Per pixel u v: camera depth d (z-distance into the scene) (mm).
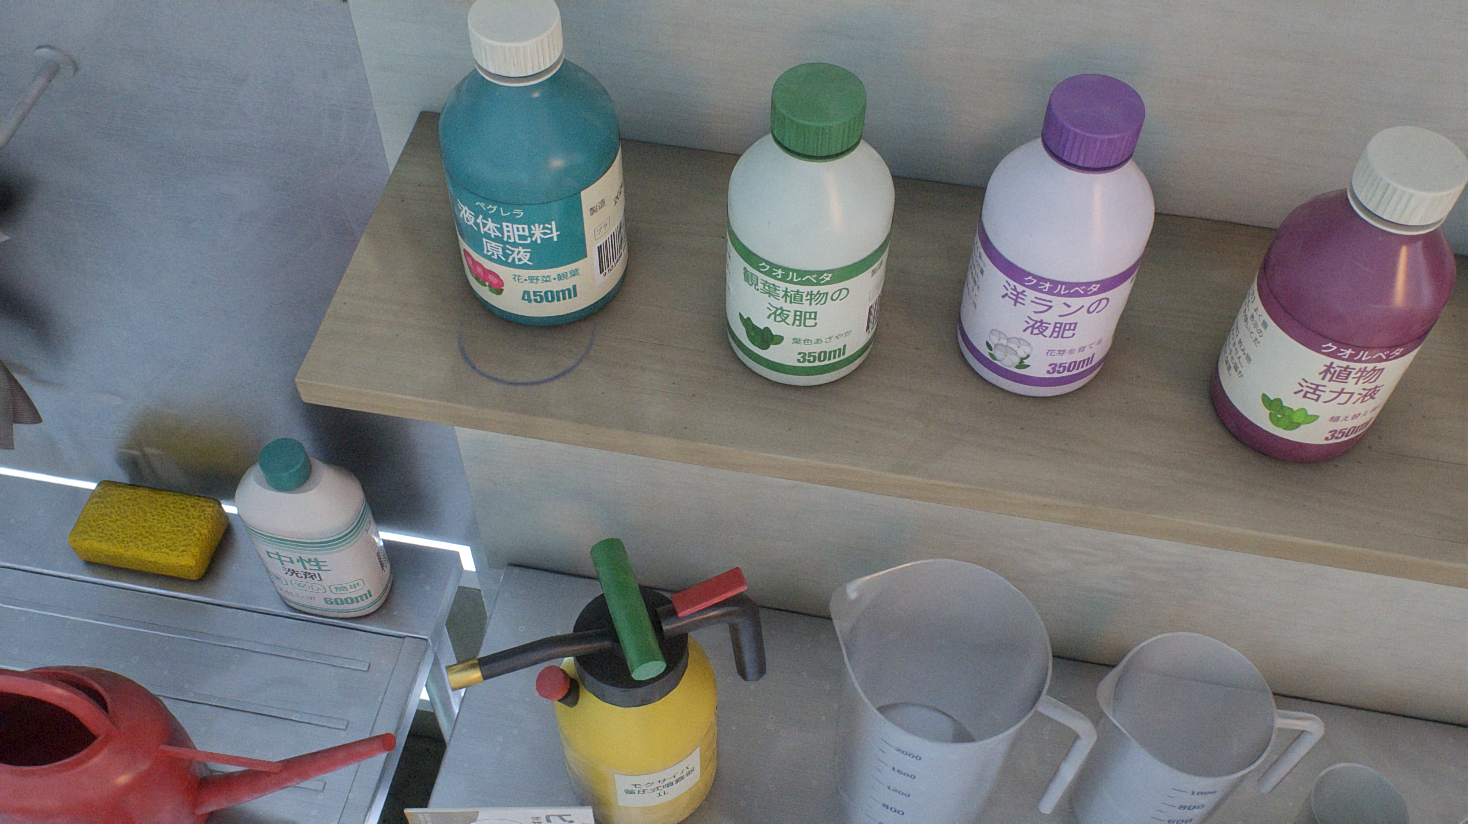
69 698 893
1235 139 693
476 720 1087
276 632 1136
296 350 997
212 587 1153
